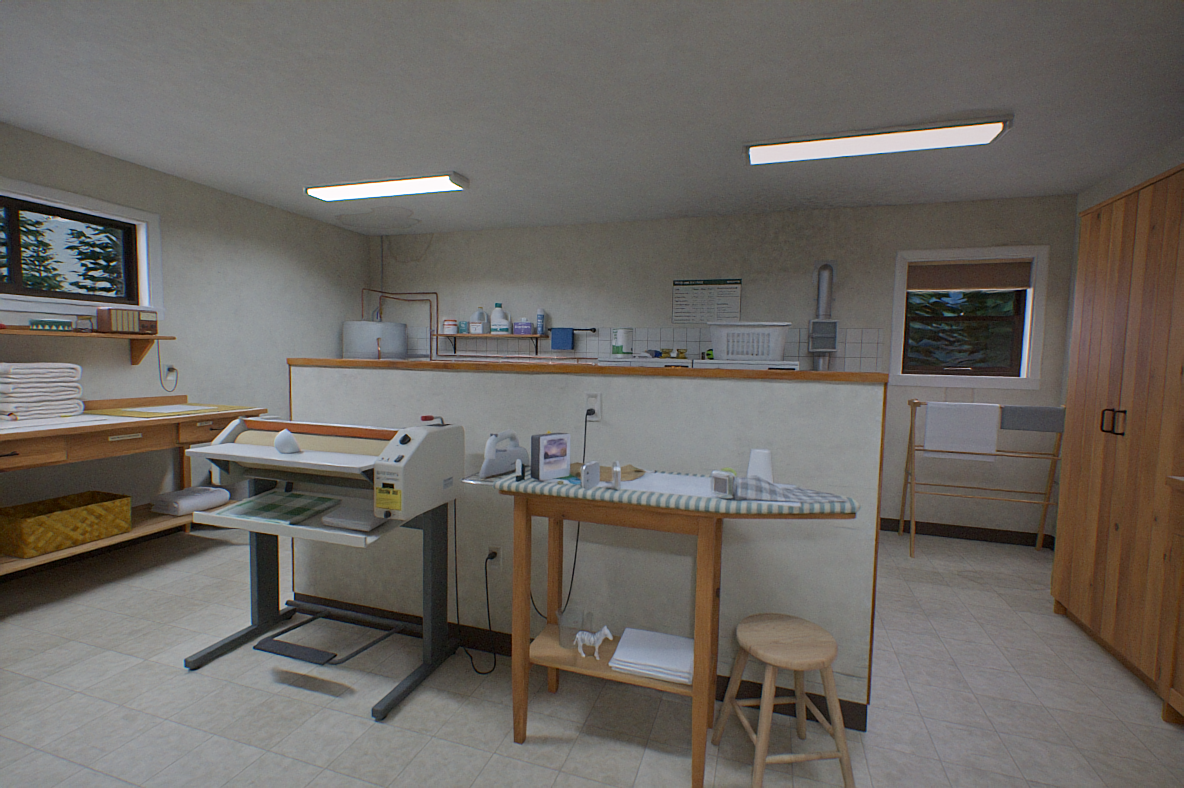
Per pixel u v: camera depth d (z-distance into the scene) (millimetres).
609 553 2155
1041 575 3353
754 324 3769
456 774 1668
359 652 2118
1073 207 3698
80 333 3055
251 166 3474
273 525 2013
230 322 4116
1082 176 3354
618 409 2109
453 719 1917
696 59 2122
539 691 2086
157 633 2460
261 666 2217
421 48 2087
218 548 3516
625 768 1706
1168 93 2329
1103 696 2140
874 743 1843
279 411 4555
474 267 5130
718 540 1842
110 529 2913
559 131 2825
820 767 1729
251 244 4254
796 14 1837
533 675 2189
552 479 1772
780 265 4292
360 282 5379
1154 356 2157
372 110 2629
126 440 2861
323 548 2605
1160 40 1954
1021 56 2065
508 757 1742
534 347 4988
